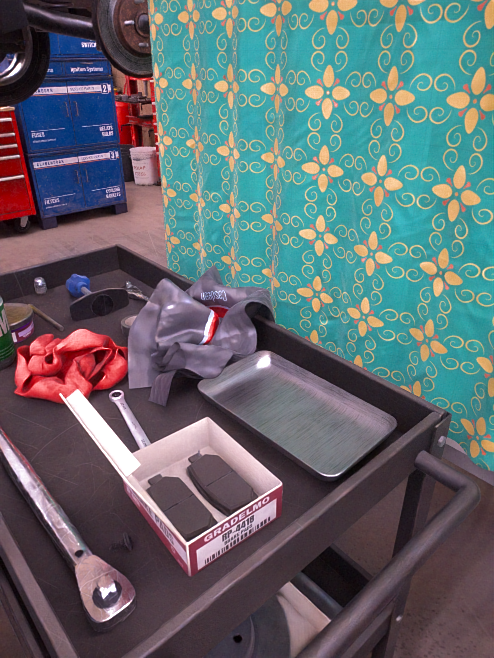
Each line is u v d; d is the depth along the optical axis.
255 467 0.534
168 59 0.971
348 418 0.647
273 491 0.494
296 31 0.731
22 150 3.749
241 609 0.421
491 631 1.245
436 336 0.733
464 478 0.526
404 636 1.236
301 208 0.839
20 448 0.614
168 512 0.505
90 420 0.424
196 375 0.710
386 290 0.772
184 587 0.453
